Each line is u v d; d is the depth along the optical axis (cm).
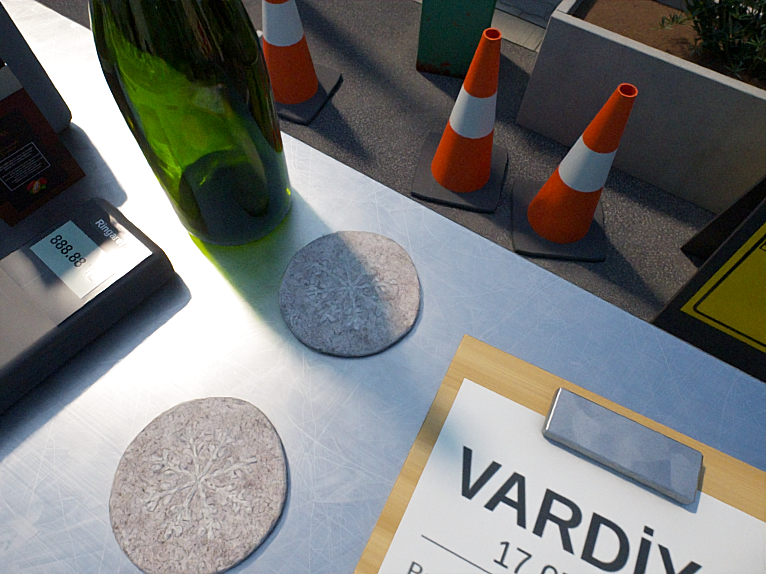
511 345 35.9
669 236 160.8
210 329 35.8
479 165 156.8
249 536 29.3
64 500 30.5
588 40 146.3
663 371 35.4
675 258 157.0
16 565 28.9
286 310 36.0
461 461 31.7
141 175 42.1
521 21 208.9
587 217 149.1
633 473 30.9
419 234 40.1
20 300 33.0
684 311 134.6
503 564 29.1
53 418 32.7
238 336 35.7
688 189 163.9
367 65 193.9
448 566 29.0
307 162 43.2
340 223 40.4
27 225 39.4
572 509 30.6
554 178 145.2
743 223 114.4
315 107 180.2
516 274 38.7
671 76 141.3
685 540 30.0
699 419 33.9
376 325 35.7
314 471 31.6
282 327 36.1
